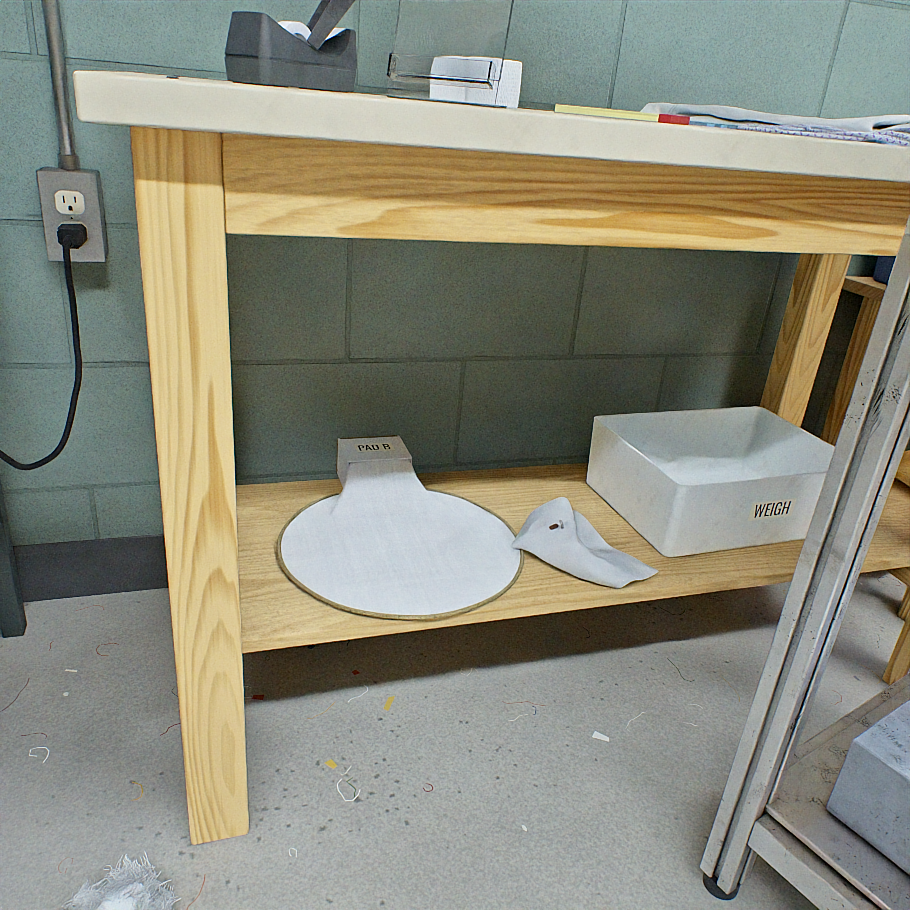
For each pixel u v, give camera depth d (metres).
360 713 1.093
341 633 0.888
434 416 1.353
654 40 1.190
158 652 1.172
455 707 1.120
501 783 1.002
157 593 1.304
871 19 1.285
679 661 1.259
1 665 1.119
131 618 1.239
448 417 1.362
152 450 1.224
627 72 1.198
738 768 0.815
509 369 1.359
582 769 1.035
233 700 0.811
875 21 1.289
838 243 0.804
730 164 0.683
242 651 0.857
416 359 1.296
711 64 1.234
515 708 1.129
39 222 1.042
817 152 0.705
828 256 1.334
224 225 0.612
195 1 0.990
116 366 1.153
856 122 1.007
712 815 0.984
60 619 1.222
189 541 0.718
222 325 0.643
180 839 0.889
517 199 0.679
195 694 0.793
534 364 1.370
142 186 0.581
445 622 0.929
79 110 0.519
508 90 0.901
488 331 1.315
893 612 1.443
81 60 0.980
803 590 0.713
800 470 1.269
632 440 1.282
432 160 0.642
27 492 1.192
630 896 0.873
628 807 0.985
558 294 1.325
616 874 0.896
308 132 0.568
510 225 0.687
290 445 1.293
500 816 0.956
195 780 0.842
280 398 1.252
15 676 1.101
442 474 1.269
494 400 1.376
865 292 1.424
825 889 0.754
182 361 0.645
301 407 1.270
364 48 1.072
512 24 1.118
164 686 1.108
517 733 1.084
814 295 1.361
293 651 1.200
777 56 1.262
